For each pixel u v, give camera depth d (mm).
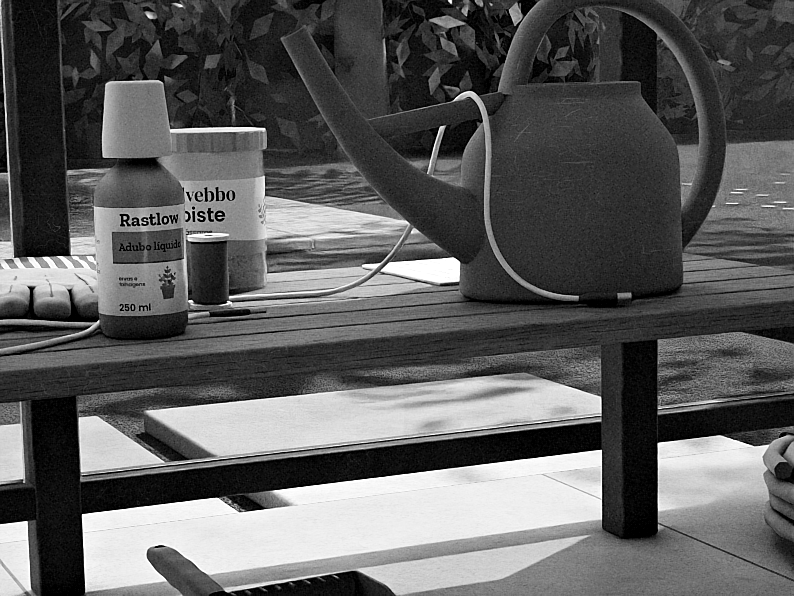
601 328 1252
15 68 1466
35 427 1507
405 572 1590
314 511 1810
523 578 1564
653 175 1336
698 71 1385
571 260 1315
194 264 1328
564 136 1310
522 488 1887
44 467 1514
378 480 1979
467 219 1324
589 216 1313
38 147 1481
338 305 1339
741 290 1376
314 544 1687
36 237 1489
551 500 1834
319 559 1637
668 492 1857
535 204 1310
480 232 1327
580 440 1729
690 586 1530
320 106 1292
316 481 1621
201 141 1398
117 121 1180
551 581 1553
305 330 1220
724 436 2307
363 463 1638
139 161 1191
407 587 1545
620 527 1684
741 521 1737
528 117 1319
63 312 1245
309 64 1279
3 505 1506
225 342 1175
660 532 1704
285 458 1606
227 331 1223
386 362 1188
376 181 1308
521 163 1309
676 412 1772
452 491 1881
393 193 1311
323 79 1283
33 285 1299
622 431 1670
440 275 1481
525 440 1704
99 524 1816
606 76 1646
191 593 1387
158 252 1186
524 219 1312
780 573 1562
